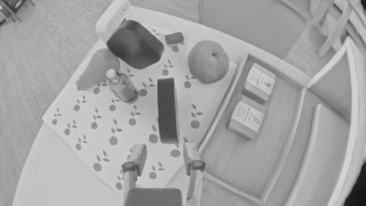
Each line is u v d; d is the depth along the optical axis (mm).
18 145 1152
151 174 279
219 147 273
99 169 296
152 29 414
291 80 275
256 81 279
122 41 300
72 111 360
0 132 1262
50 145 336
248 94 288
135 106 339
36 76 1434
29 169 317
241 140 270
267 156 245
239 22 588
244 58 309
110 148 312
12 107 1354
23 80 1467
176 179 269
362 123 57
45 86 1350
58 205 270
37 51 1600
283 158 222
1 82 1591
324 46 846
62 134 341
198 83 335
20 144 1153
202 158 271
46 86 1347
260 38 562
